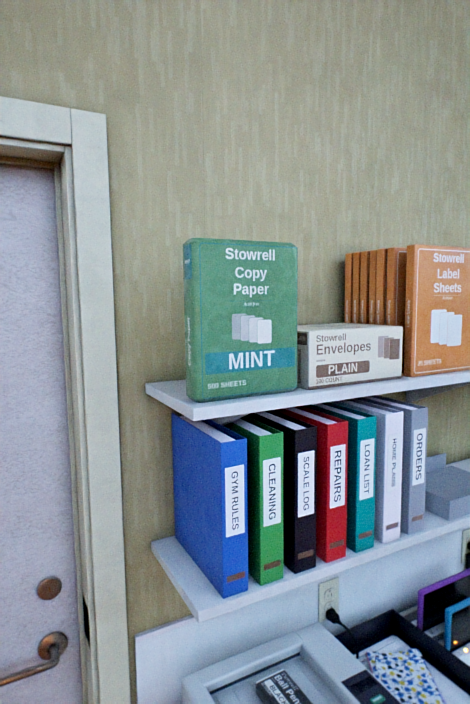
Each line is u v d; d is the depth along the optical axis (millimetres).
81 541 1019
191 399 817
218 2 995
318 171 1157
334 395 899
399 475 1019
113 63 908
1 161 904
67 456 1031
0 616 997
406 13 1241
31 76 844
